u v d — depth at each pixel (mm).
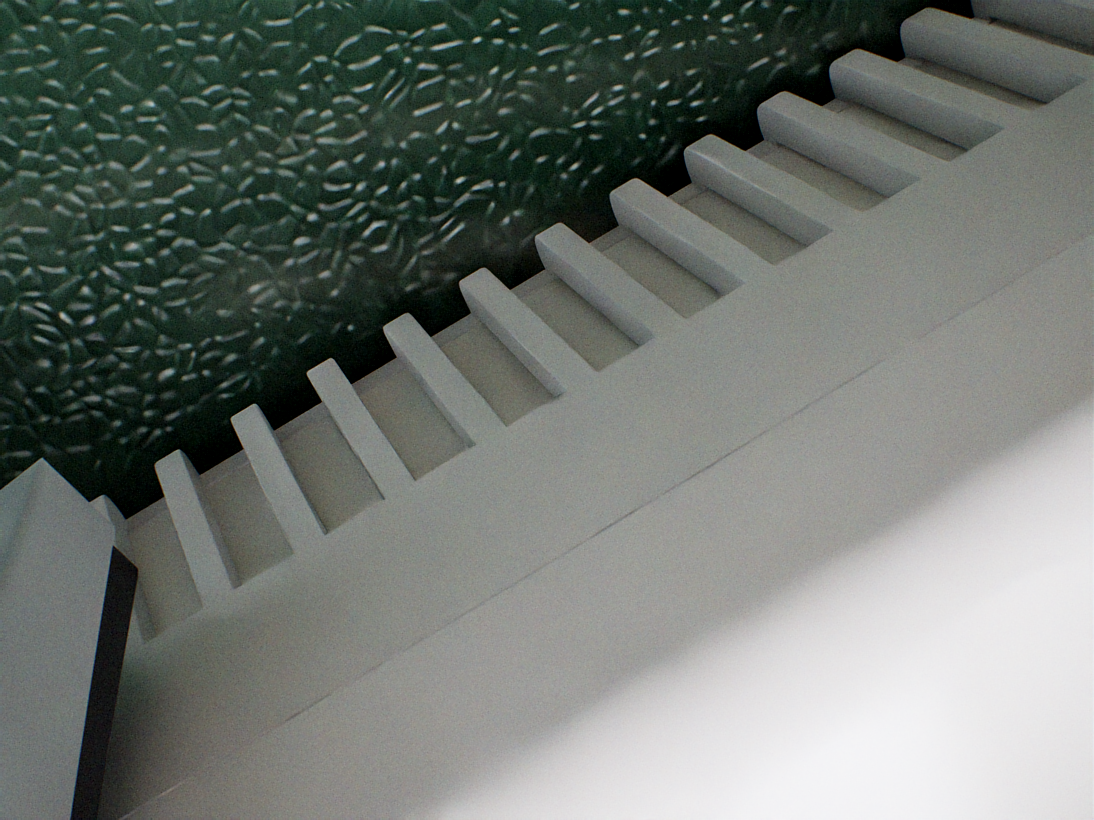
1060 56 107
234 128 118
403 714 83
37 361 119
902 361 88
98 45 115
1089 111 99
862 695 77
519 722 79
